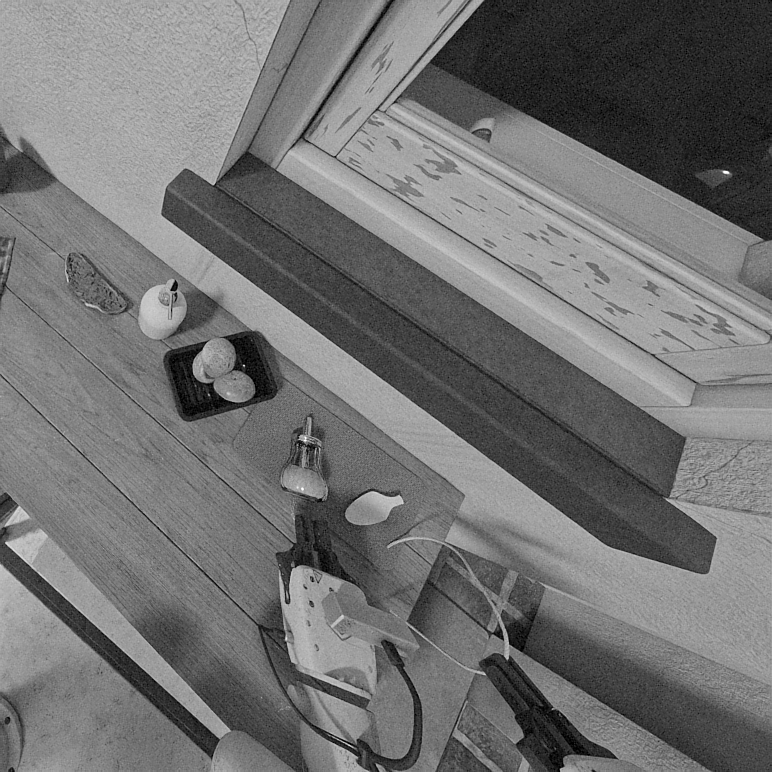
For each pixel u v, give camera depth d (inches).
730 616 13.83
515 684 12.70
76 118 19.22
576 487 12.15
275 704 17.85
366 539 20.22
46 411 22.24
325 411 22.52
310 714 12.48
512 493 17.85
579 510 12.96
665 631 17.87
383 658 18.57
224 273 21.04
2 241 26.06
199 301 24.97
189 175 15.76
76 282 24.69
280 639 18.73
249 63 10.34
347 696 18.02
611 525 12.40
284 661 18.43
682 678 35.26
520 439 12.40
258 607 19.16
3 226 26.55
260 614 19.06
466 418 13.40
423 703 43.78
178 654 18.41
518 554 22.51
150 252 26.16
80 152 21.97
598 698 38.54
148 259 25.96
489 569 48.84
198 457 21.62
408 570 19.91
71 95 17.84
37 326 24.05
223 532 20.29
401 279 14.32
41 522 20.23
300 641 13.72
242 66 10.53
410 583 19.71
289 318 19.82
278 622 18.97
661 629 17.97
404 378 14.17
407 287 14.21
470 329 13.68
